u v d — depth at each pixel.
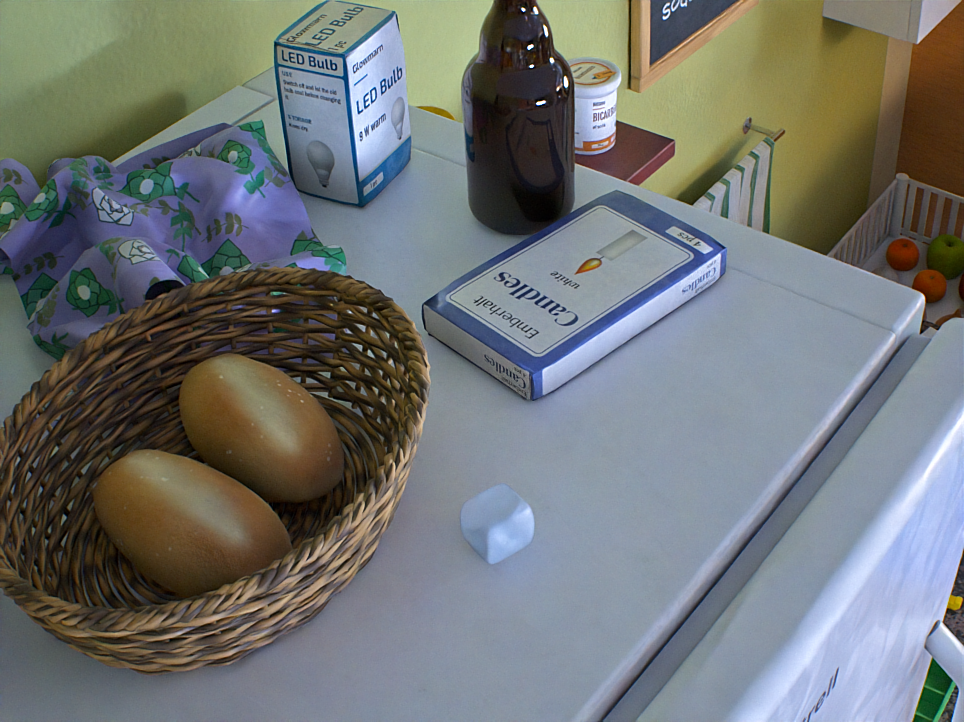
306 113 0.894
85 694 0.629
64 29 0.960
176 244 0.854
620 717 0.625
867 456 0.728
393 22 0.893
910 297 0.827
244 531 0.640
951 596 1.667
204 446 0.706
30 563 0.656
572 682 0.625
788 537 0.691
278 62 0.880
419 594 0.670
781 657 0.633
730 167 1.988
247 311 0.767
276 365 0.780
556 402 0.771
